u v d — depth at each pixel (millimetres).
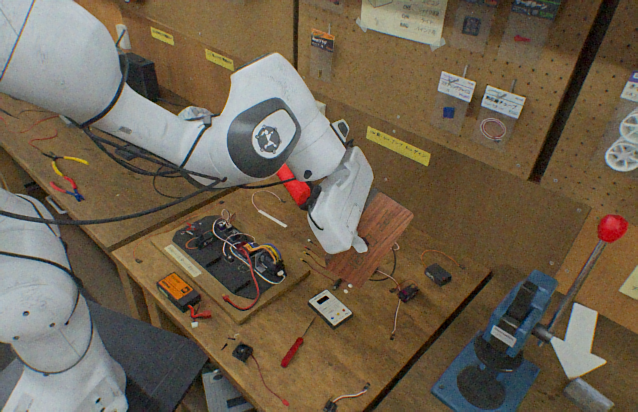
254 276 1000
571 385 809
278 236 1151
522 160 919
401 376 1545
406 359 881
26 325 543
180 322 928
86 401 751
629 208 820
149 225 1165
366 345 902
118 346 914
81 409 748
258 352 879
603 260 892
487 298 962
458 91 922
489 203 1014
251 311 938
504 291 980
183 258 1054
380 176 1213
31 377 721
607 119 784
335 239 622
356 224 668
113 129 544
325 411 790
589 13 739
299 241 1140
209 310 938
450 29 909
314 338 910
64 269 590
